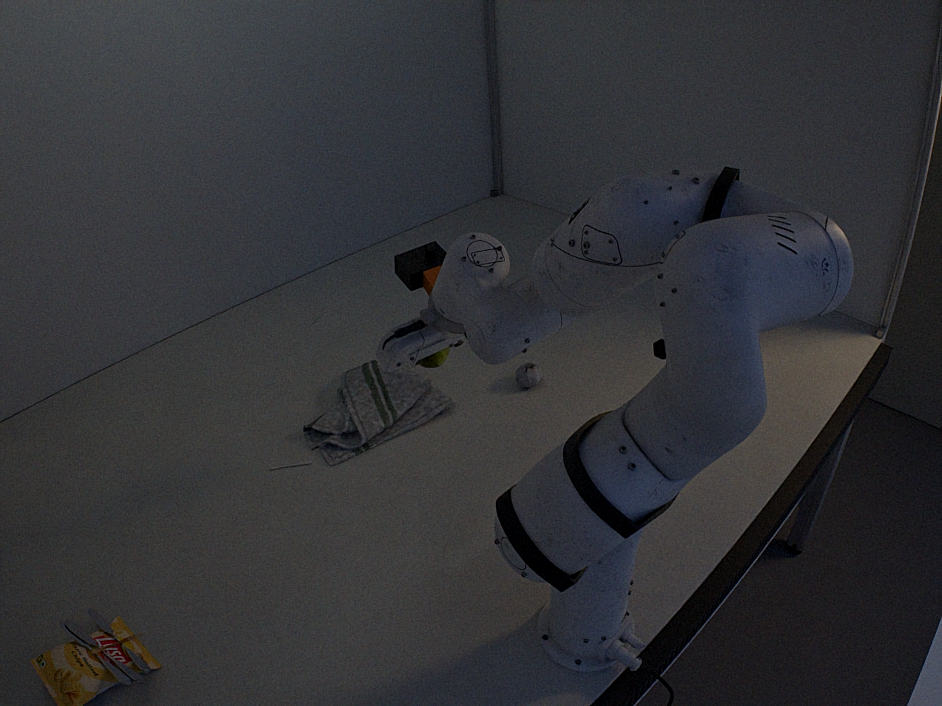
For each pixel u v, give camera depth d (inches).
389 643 31.82
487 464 42.55
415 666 30.64
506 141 77.26
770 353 50.71
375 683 29.87
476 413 46.89
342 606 33.81
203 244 57.16
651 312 56.77
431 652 31.30
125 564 36.07
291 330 57.59
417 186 72.60
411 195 72.49
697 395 16.87
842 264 17.30
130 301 53.91
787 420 43.96
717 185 20.46
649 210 19.47
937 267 73.20
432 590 34.55
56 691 26.81
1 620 31.82
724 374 15.88
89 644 29.60
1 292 44.96
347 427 44.61
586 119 67.26
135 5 44.22
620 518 18.88
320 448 44.08
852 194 49.71
